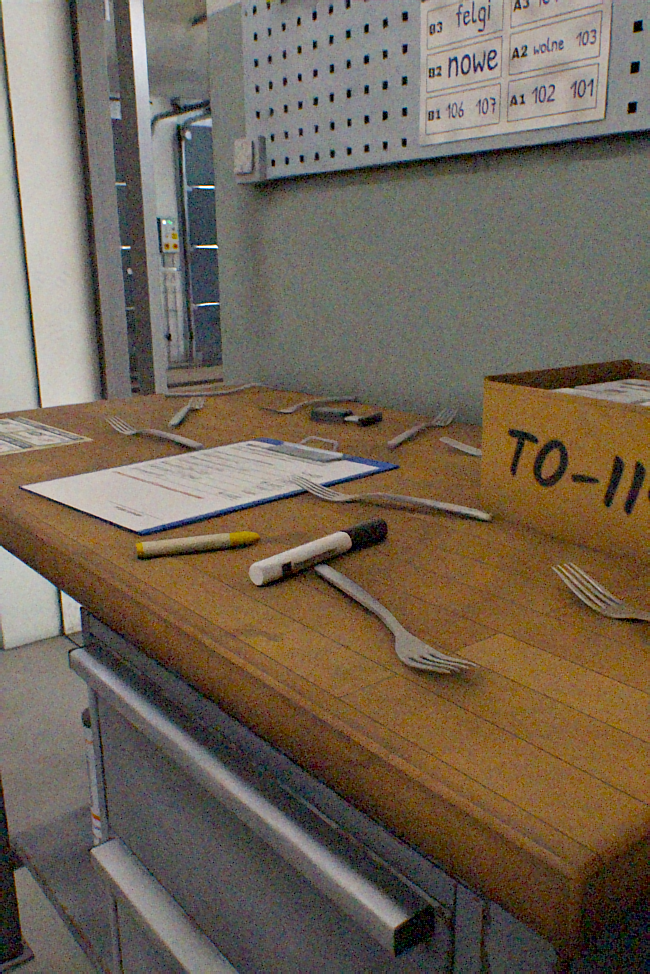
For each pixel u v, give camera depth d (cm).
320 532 72.0
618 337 98.3
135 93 239.1
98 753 84.1
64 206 238.6
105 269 245.8
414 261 121.4
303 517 76.1
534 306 106.7
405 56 113.2
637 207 93.8
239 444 104.3
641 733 41.4
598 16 91.0
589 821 35.1
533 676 47.1
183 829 71.1
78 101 234.6
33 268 236.7
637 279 95.2
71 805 182.1
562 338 104.3
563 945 33.2
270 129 138.3
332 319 137.7
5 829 136.0
